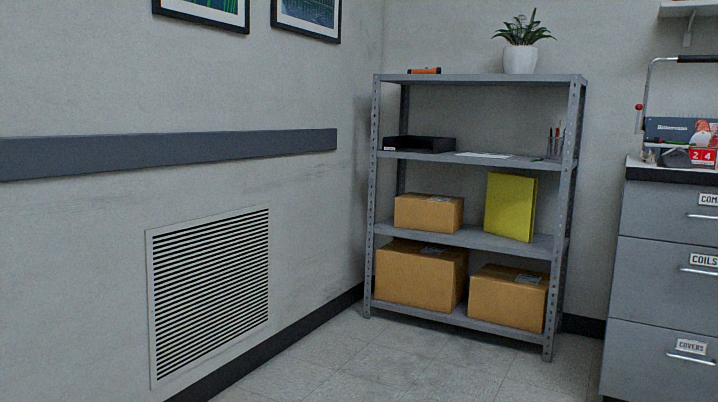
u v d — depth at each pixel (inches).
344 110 98.80
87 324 54.68
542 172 98.96
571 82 80.72
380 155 97.73
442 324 102.39
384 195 115.09
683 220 64.11
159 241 62.06
